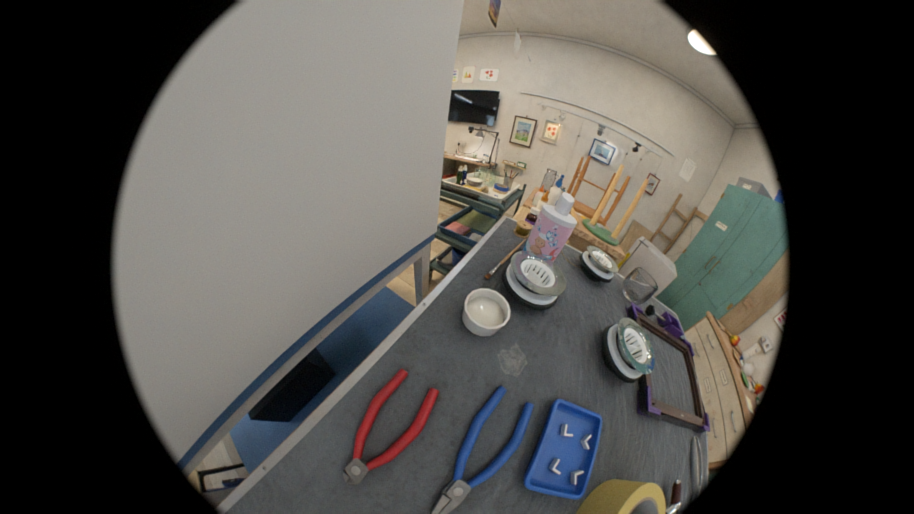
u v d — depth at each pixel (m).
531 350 0.189
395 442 0.097
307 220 0.178
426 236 0.493
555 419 0.119
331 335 0.731
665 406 0.080
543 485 0.063
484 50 1.244
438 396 0.142
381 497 0.056
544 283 0.243
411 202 0.361
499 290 0.262
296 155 0.124
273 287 0.161
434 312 0.219
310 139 0.128
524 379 0.160
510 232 0.410
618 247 0.746
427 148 0.311
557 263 0.339
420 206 0.398
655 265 0.726
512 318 0.224
